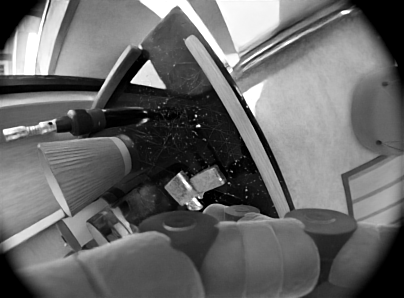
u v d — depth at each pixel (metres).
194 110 0.138
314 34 0.542
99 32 0.316
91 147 0.150
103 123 0.112
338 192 0.740
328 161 0.730
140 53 0.139
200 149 0.149
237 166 0.137
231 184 0.146
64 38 0.253
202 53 0.100
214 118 0.132
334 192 0.754
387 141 0.406
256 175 0.131
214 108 0.129
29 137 0.274
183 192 0.163
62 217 0.256
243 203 0.147
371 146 0.500
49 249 0.212
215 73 0.102
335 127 0.658
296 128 0.773
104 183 0.160
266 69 0.740
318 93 0.651
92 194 0.142
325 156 0.732
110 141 0.184
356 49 0.452
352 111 0.568
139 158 0.197
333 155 0.705
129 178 0.225
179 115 0.147
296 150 0.811
